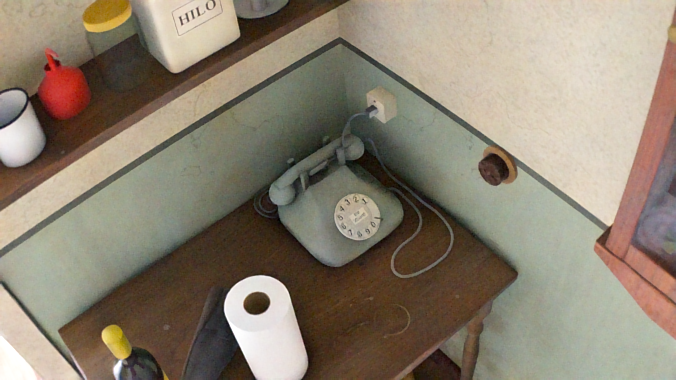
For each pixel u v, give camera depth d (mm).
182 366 1216
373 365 1182
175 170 1296
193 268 1359
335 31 1363
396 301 1263
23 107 842
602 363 1226
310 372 1186
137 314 1299
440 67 1156
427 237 1350
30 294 1213
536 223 1174
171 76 969
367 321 1242
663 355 1045
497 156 1141
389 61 1280
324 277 1315
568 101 937
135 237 1324
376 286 1289
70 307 1306
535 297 1312
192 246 1396
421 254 1325
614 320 1121
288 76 1352
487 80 1069
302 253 1357
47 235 1167
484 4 969
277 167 1492
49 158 888
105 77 989
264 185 1497
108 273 1328
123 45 1038
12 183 865
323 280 1311
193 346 1140
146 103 936
